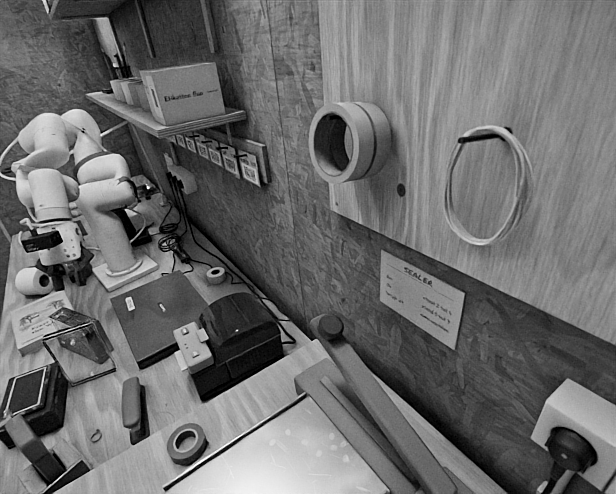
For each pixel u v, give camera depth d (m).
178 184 1.336
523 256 0.360
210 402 0.674
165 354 0.889
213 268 1.177
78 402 0.803
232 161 0.895
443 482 0.427
